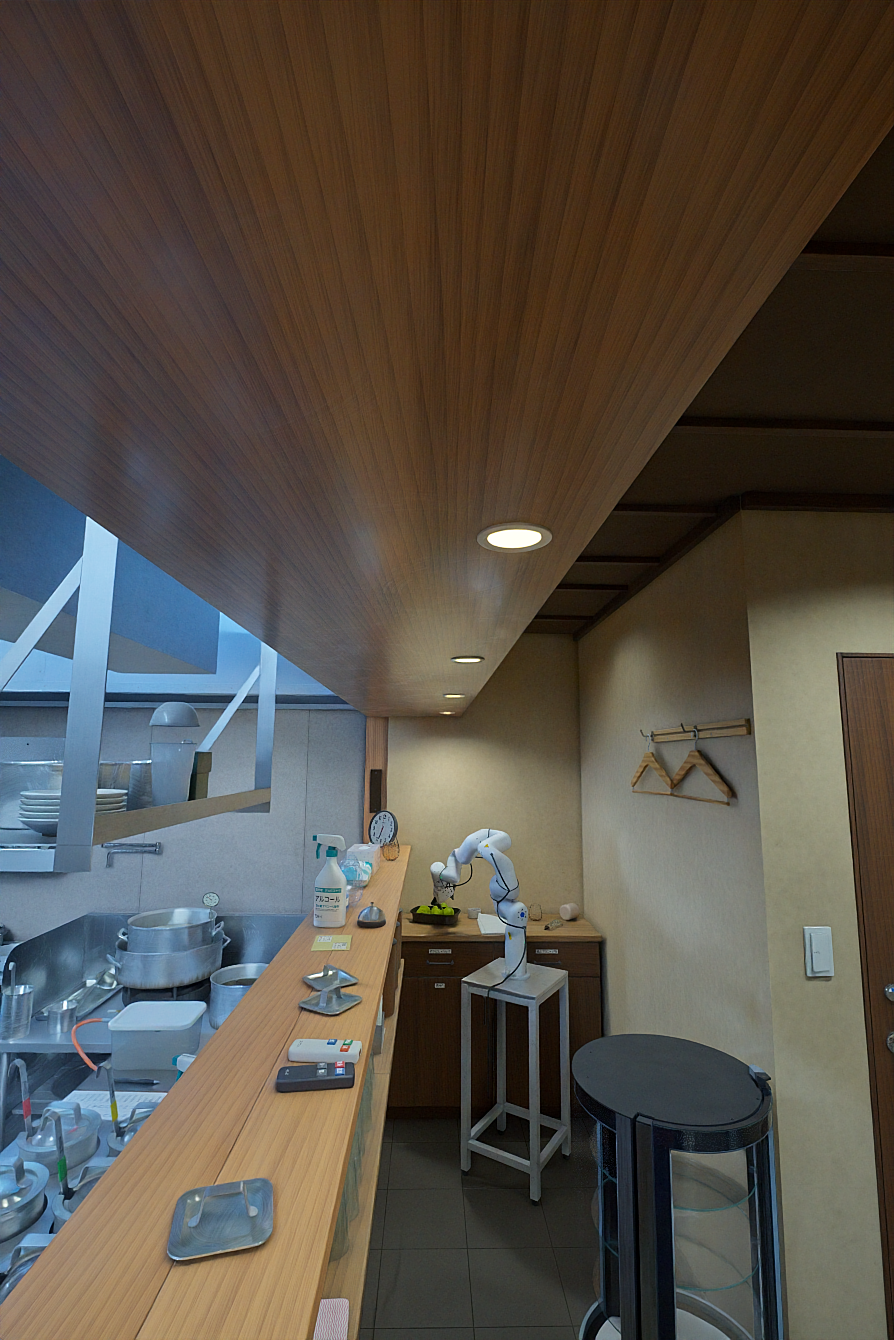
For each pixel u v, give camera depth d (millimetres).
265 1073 906
